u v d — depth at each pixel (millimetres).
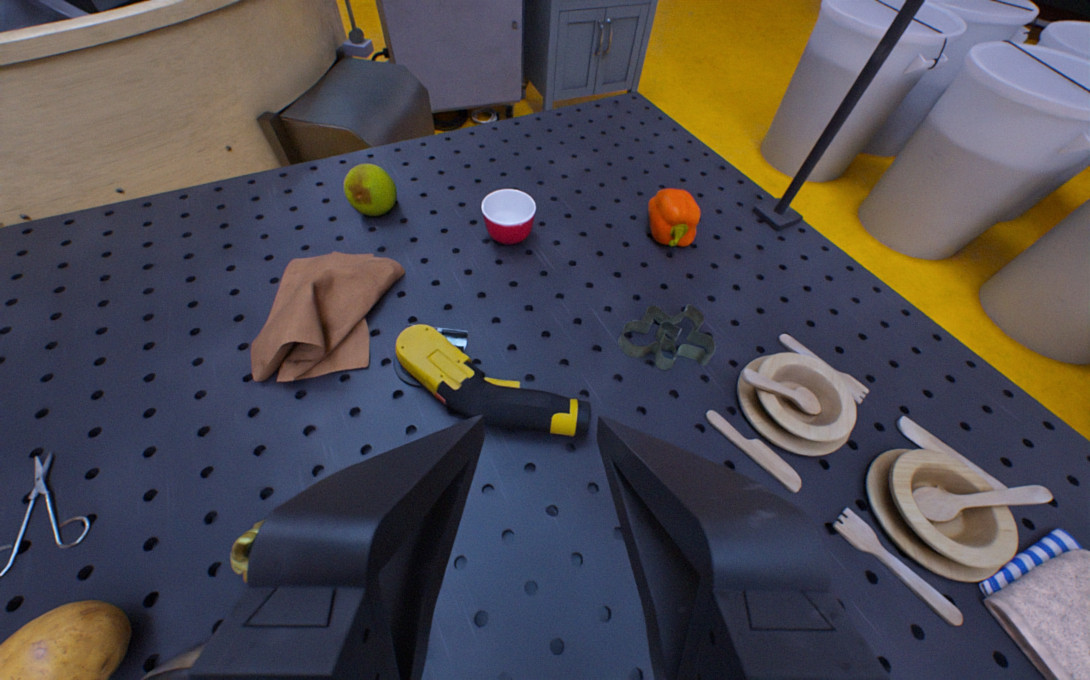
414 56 1826
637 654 358
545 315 566
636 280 613
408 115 962
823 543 66
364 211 629
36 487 401
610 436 125
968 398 527
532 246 643
